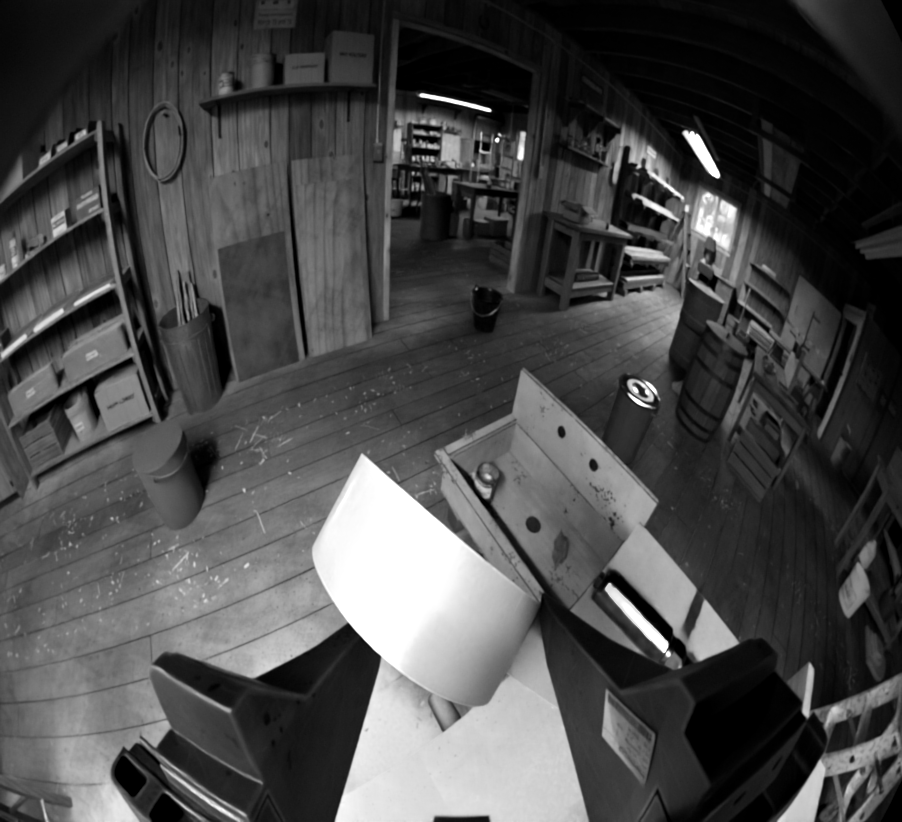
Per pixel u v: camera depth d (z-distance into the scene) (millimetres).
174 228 1533
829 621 775
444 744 243
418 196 6594
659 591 353
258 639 1024
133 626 858
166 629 920
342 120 1890
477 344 2748
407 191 8365
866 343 1356
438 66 4689
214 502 1414
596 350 2959
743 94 1478
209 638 966
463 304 3317
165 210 1438
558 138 2993
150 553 1122
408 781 216
